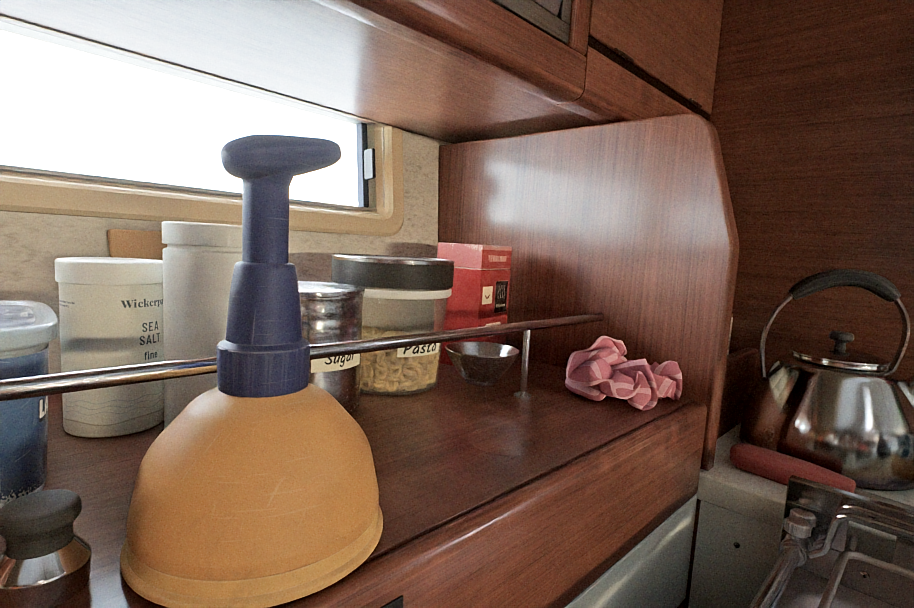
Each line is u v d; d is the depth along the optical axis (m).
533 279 0.666
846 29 0.651
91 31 0.422
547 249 0.649
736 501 0.507
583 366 0.495
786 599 0.399
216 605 0.189
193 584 0.191
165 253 0.332
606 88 0.540
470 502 0.290
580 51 0.497
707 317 0.520
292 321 0.228
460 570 0.259
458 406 0.461
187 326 0.330
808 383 0.549
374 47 0.421
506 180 0.690
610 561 0.390
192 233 0.323
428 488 0.304
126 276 0.342
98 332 0.340
